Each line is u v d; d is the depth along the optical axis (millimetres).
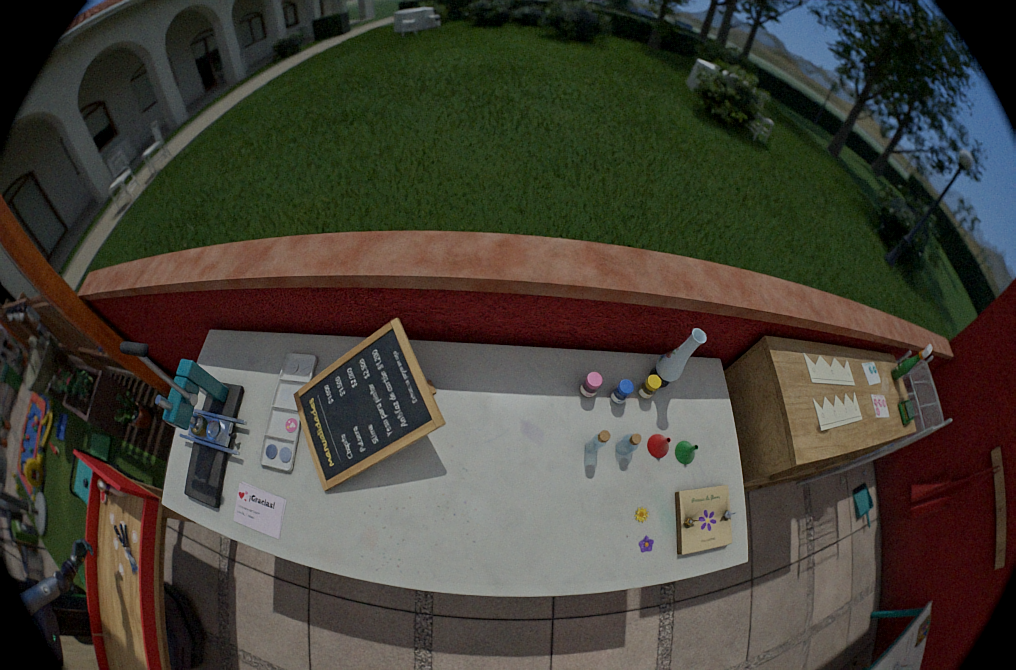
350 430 648
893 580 850
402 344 665
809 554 1186
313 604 1027
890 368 758
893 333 732
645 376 827
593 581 586
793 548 1217
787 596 1077
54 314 642
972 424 554
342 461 635
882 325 739
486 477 687
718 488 667
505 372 807
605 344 869
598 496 678
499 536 627
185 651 573
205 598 886
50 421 904
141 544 503
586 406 779
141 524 537
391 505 639
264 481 621
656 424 766
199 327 831
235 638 825
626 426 760
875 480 1377
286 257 651
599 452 727
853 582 1026
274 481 625
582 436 743
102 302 646
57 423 966
